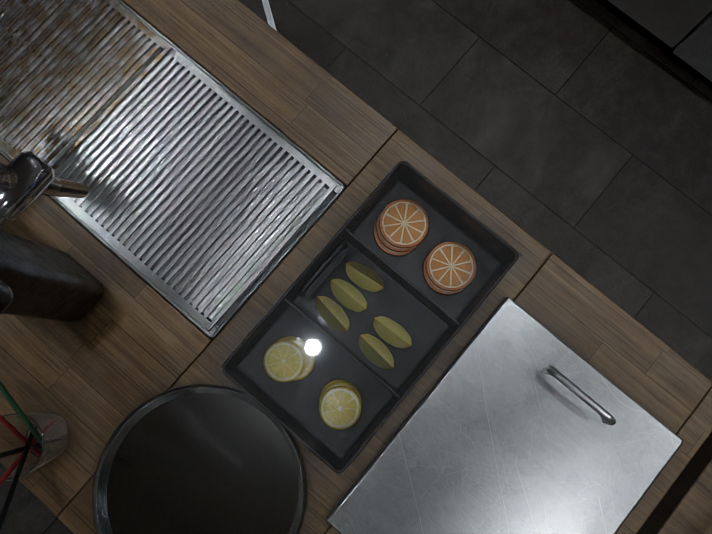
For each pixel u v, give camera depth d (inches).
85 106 36.49
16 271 24.05
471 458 30.93
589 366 31.63
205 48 34.92
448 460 30.92
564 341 32.34
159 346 32.32
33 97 34.50
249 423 31.59
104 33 35.09
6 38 35.05
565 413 31.27
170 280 34.87
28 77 36.77
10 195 18.27
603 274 69.41
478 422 31.21
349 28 74.07
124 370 32.13
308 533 30.87
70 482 31.27
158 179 33.75
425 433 31.13
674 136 71.92
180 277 32.91
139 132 34.26
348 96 34.46
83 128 36.27
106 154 33.98
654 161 71.45
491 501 30.61
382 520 30.48
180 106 34.40
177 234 33.27
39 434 29.22
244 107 34.42
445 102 72.60
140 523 30.84
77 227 33.32
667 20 65.68
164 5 35.33
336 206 33.48
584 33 73.94
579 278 32.86
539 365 31.65
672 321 68.58
